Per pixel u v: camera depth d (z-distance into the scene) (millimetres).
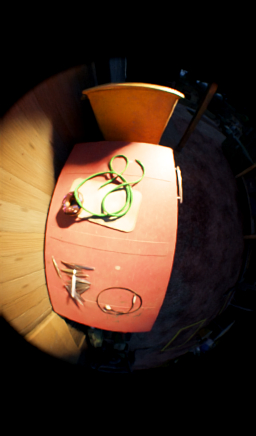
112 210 334
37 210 322
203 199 1007
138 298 283
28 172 224
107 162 372
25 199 240
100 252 314
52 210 337
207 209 986
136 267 305
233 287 696
